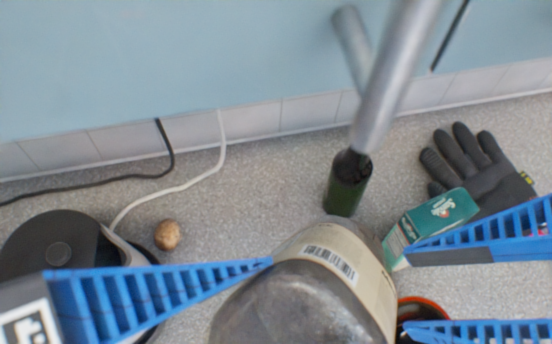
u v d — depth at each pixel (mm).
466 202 610
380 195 804
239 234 760
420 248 301
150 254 716
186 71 171
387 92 131
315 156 832
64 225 523
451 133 867
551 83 904
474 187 780
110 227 748
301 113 804
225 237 757
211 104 192
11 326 162
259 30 161
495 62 211
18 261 502
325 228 310
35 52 148
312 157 831
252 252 748
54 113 176
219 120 659
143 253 720
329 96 777
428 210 602
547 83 901
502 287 742
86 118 182
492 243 280
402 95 134
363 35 154
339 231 310
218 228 763
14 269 498
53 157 758
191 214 772
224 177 805
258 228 767
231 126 792
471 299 731
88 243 517
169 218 767
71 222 525
